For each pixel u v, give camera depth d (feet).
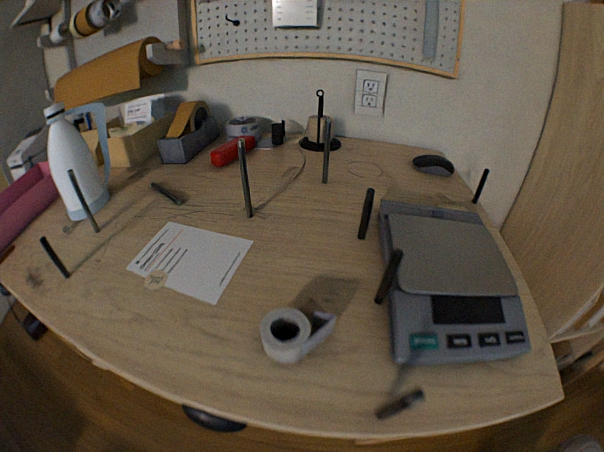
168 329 0.718
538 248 1.649
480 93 1.581
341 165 1.639
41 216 1.229
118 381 2.781
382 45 1.508
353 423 0.509
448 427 0.455
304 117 2.089
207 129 1.908
